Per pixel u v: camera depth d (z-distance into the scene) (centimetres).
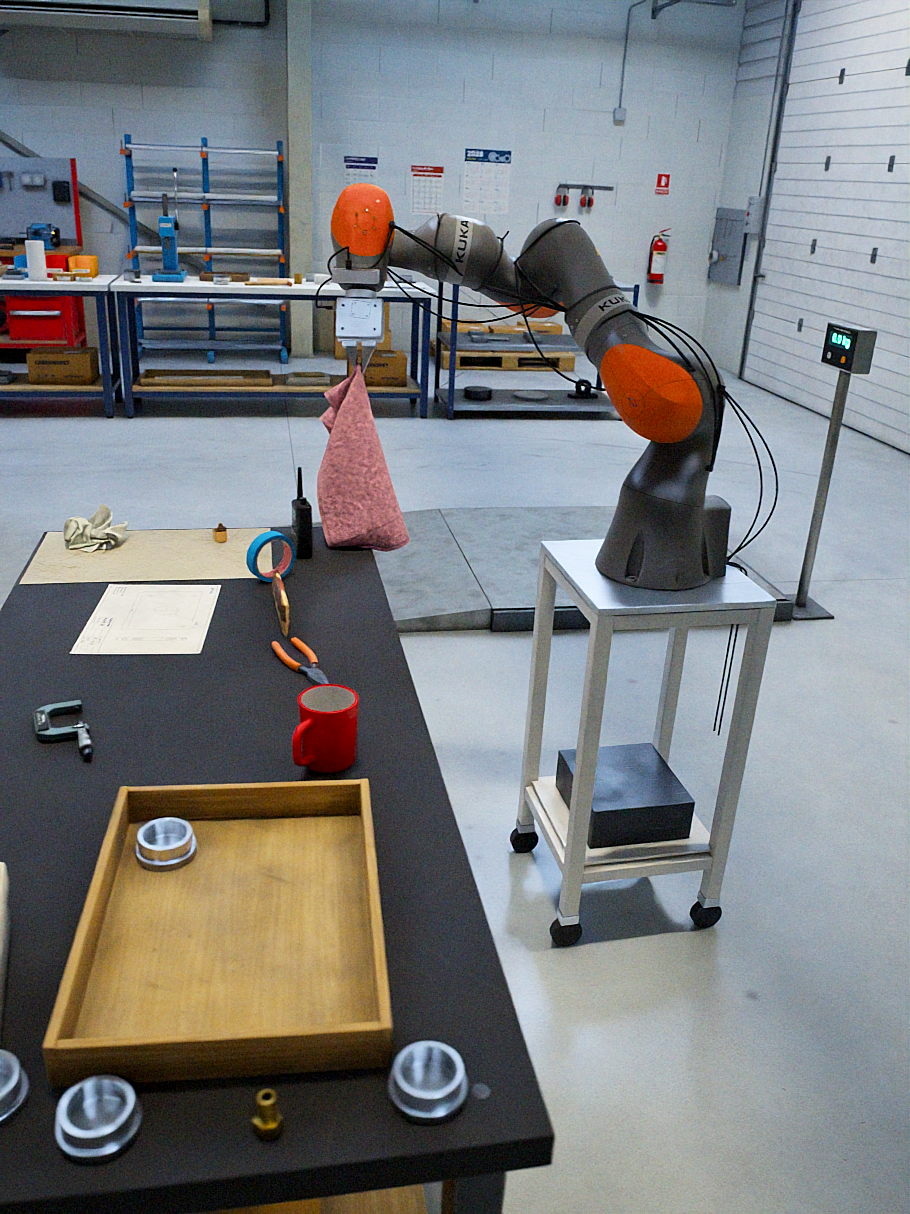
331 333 928.4
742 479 586.9
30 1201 75.9
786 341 816.9
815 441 688.1
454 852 119.1
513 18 849.3
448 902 110.8
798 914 234.2
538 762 240.4
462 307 941.2
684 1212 163.4
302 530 203.3
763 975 215.2
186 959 100.1
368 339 203.4
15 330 796.1
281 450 597.1
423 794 130.0
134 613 177.4
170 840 116.4
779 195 818.3
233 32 814.5
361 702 151.7
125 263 870.6
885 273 682.3
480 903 110.9
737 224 905.9
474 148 886.4
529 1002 205.3
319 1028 87.3
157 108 826.6
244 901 108.6
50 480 521.4
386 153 874.5
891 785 287.8
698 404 185.2
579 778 202.4
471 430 666.5
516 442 642.0
